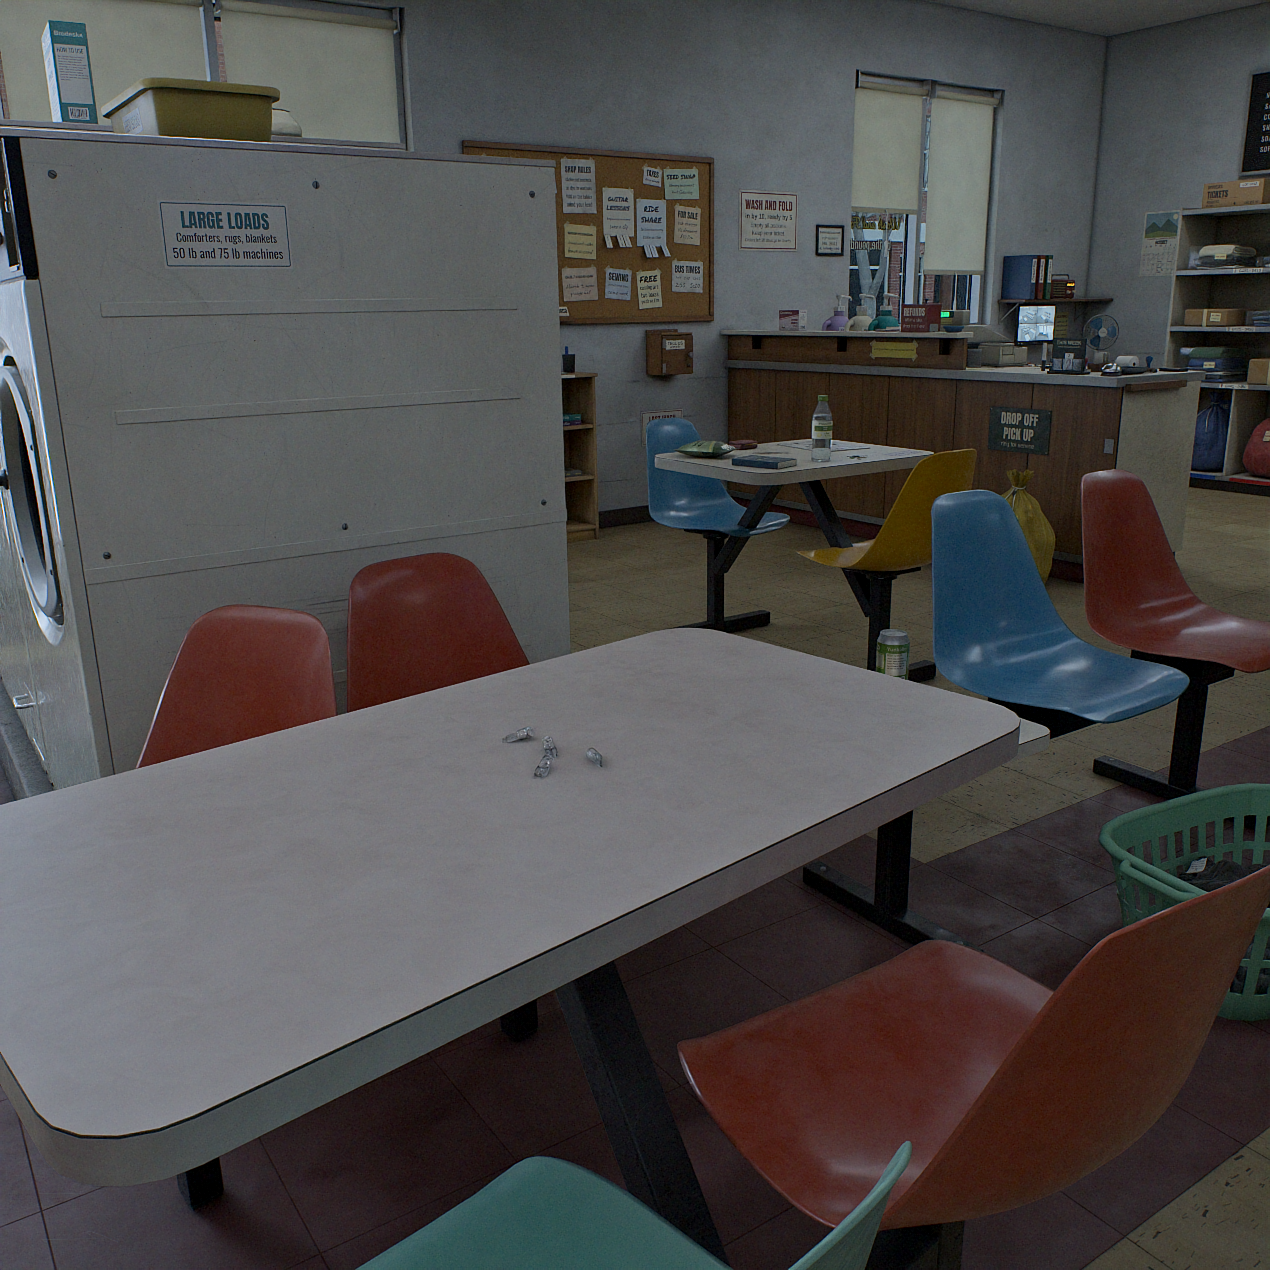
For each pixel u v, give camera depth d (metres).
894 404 5.877
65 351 1.699
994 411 5.367
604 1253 0.970
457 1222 1.002
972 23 7.429
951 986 1.338
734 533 4.106
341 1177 1.689
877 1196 0.548
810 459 3.772
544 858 1.059
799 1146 1.096
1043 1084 0.888
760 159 6.729
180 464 1.826
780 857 1.091
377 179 1.901
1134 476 2.916
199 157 1.742
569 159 6.028
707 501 4.523
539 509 2.216
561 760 1.289
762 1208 1.618
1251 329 7.268
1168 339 7.739
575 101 5.989
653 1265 0.958
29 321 1.666
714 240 6.673
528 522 2.206
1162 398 5.007
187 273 1.769
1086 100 8.208
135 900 0.994
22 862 1.066
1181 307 7.738
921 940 2.251
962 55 7.441
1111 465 4.915
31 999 0.851
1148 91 8.011
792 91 6.750
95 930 0.946
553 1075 1.909
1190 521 6.589
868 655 3.748
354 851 1.079
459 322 2.039
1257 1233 1.555
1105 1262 1.514
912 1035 1.269
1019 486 4.938
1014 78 7.753
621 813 1.151
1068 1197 1.627
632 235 6.341
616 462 6.633
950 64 7.400
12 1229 1.598
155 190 1.718
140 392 1.769
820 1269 0.554
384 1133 1.779
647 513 6.832
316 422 1.934
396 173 1.917
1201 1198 1.619
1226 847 2.370
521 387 2.136
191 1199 1.622
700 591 5.149
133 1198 1.653
